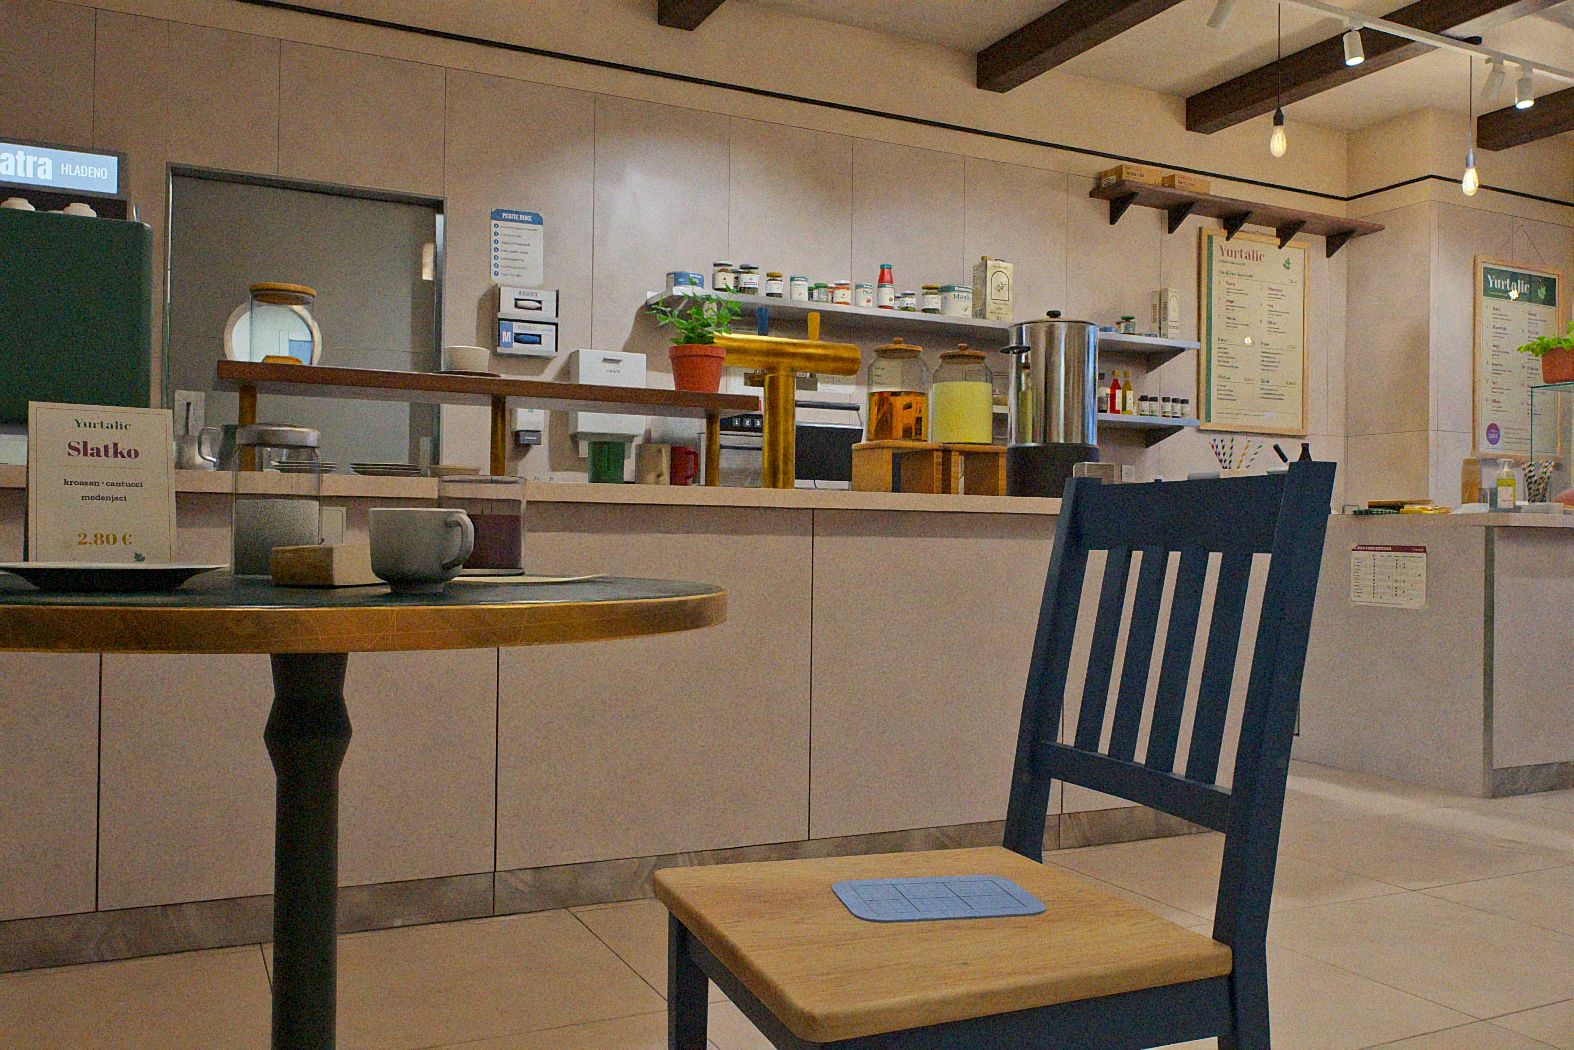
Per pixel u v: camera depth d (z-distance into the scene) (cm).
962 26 576.3
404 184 491.6
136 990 219.6
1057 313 365.6
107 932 234.1
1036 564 325.3
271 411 480.1
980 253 608.2
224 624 65.9
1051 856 322.9
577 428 508.3
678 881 124.2
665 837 281.0
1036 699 139.5
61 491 101.5
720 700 286.9
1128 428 645.7
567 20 520.0
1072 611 141.0
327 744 94.1
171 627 65.3
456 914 261.9
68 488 101.9
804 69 567.4
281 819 94.4
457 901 262.0
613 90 528.5
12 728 226.9
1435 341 670.4
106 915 234.0
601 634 77.0
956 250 602.4
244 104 466.6
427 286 505.4
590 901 274.3
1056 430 354.8
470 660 262.6
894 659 306.8
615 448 282.1
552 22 517.2
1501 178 694.3
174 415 465.5
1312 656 466.3
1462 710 412.3
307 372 242.7
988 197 610.3
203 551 240.7
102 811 233.1
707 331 293.9
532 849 268.0
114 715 234.1
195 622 65.6
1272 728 107.7
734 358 319.5
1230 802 109.4
